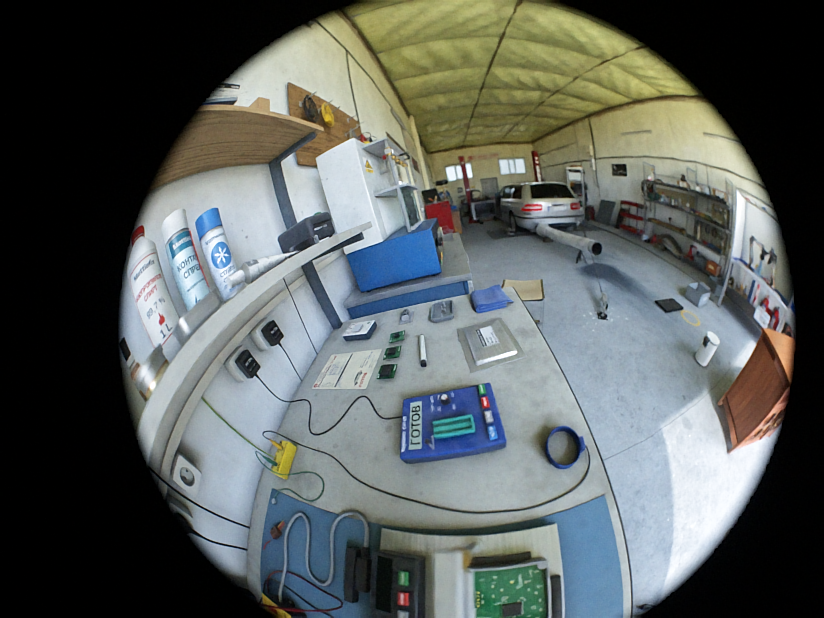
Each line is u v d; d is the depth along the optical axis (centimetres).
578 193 549.4
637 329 146.9
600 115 286.1
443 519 21.3
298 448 32.7
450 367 46.7
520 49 93.6
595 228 479.5
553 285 239.8
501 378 41.3
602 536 12.8
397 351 53.4
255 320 37.4
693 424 62.1
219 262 18.8
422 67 148.5
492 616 6.0
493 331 52.4
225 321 12.3
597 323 167.7
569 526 16.2
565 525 16.5
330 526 19.2
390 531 18.8
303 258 27.0
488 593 9.4
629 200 384.4
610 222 514.3
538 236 447.1
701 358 87.3
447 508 22.7
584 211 568.3
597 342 149.5
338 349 62.2
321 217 42.1
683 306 148.3
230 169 19.1
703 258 189.9
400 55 102.2
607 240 371.6
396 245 74.8
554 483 22.4
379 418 38.3
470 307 66.3
